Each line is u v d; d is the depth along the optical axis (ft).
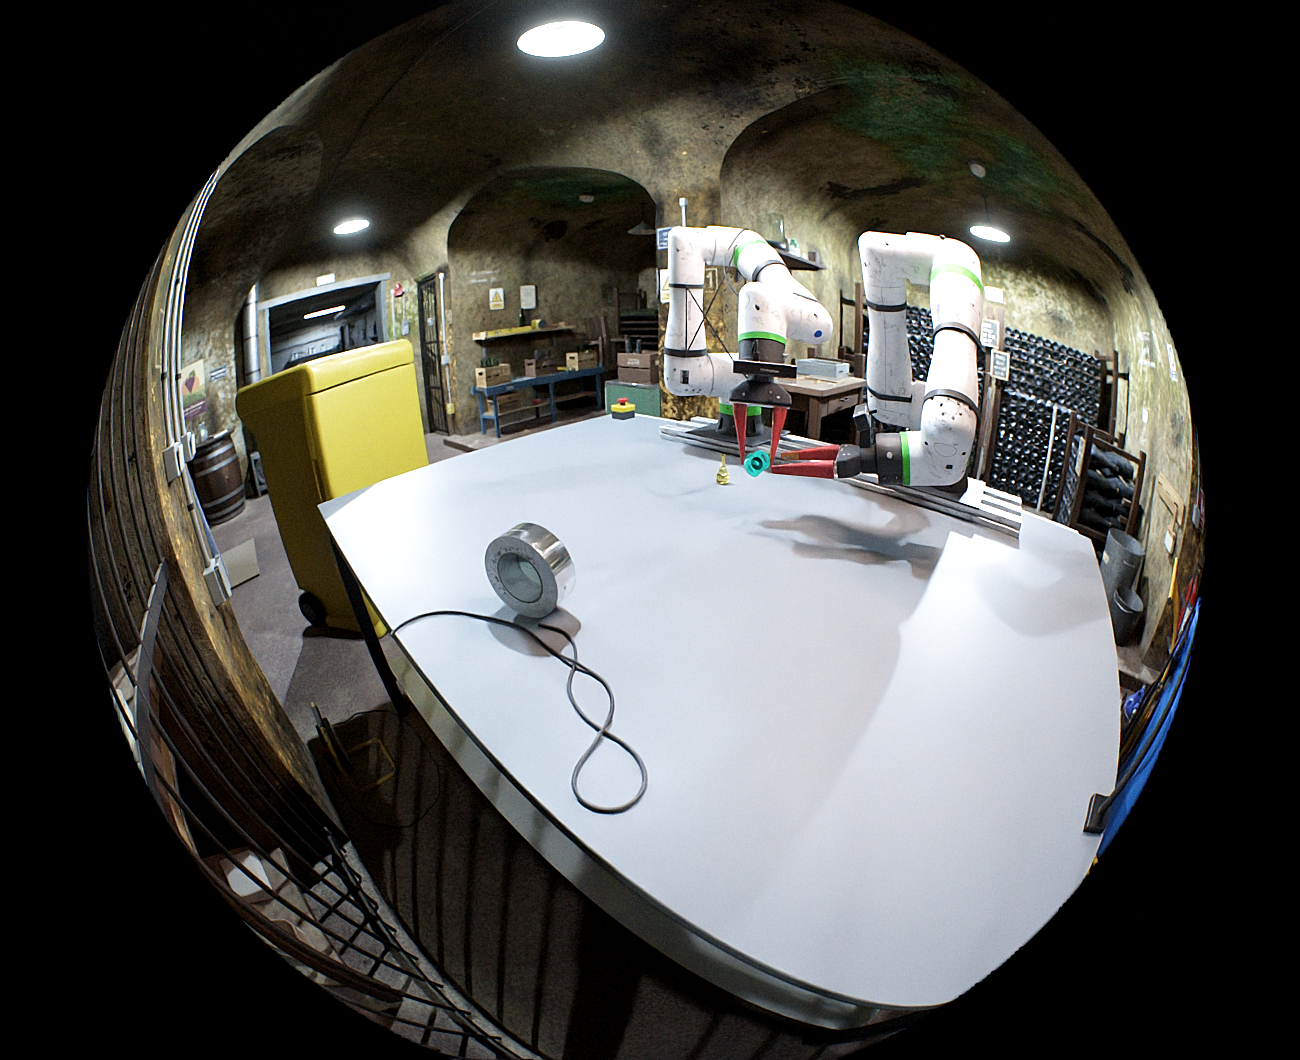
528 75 4.863
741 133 5.634
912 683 1.721
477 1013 1.724
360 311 34.991
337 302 28.000
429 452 16.219
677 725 1.657
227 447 10.818
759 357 2.936
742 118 5.277
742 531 3.106
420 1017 1.408
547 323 18.086
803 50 3.177
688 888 1.041
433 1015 1.513
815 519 3.247
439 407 19.205
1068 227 4.554
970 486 3.441
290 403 4.887
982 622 2.017
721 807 1.311
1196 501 2.051
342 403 5.380
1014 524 2.852
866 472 2.756
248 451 12.830
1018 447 9.628
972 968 0.426
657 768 1.476
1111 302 5.787
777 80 4.099
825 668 1.882
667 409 9.804
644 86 5.181
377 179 8.411
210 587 2.459
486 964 2.310
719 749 1.540
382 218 11.674
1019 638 1.839
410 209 11.170
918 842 1.035
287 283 11.793
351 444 5.687
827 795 1.299
